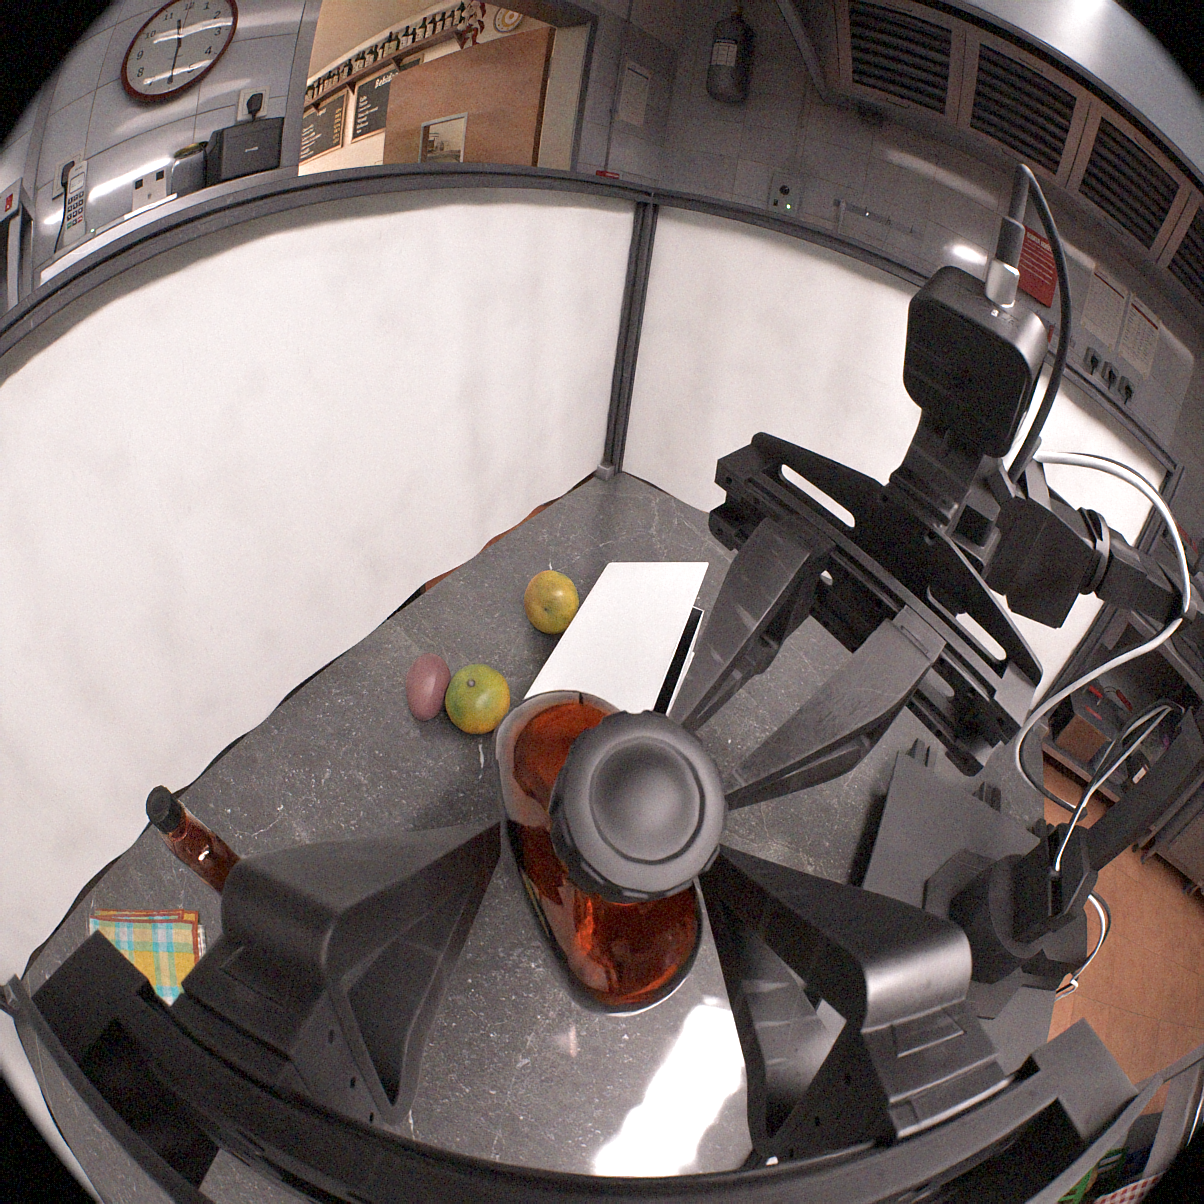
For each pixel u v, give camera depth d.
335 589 0.583
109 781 0.316
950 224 1.328
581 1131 0.296
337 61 2.074
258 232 0.285
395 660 0.647
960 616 0.783
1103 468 0.155
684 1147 0.288
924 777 0.560
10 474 0.136
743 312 0.766
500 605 0.749
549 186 0.522
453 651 0.675
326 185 0.299
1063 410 0.503
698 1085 0.337
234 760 0.484
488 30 1.679
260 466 0.419
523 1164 0.262
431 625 0.701
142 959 0.253
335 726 0.557
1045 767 1.608
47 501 0.189
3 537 0.144
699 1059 0.357
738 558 0.156
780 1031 0.071
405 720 0.585
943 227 1.356
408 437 0.603
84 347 0.175
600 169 1.583
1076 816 0.293
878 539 0.171
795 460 0.189
